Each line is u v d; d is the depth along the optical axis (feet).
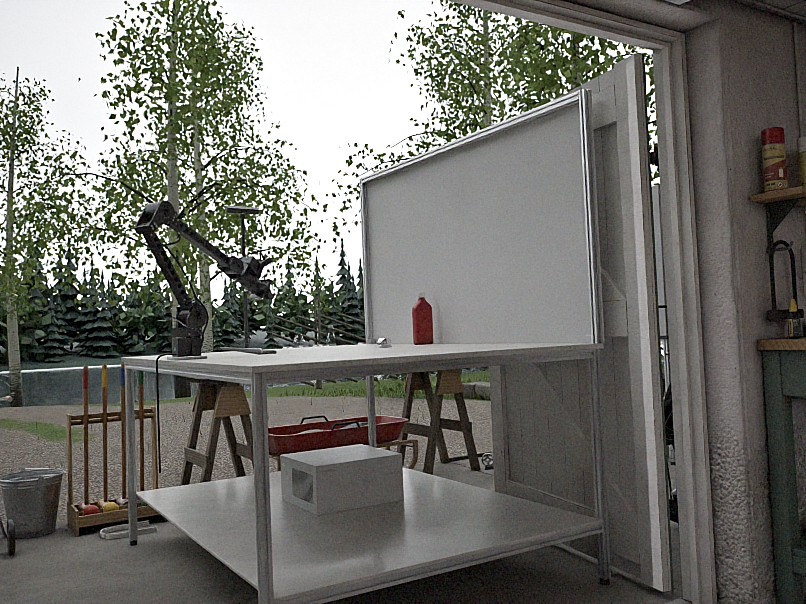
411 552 7.557
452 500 9.721
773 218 7.752
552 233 9.317
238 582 9.100
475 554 7.542
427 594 8.427
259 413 6.429
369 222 13.299
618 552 8.670
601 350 9.008
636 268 8.268
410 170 12.115
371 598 8.378
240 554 7.728
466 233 10.845
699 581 7.751
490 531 8.200
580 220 8.906
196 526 8.932
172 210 8.704
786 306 7.908
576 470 9.541
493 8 6.937
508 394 11.097
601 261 8.968
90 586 9.164
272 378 6.534
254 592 8.725
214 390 13.859
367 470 9.611
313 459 9.725
